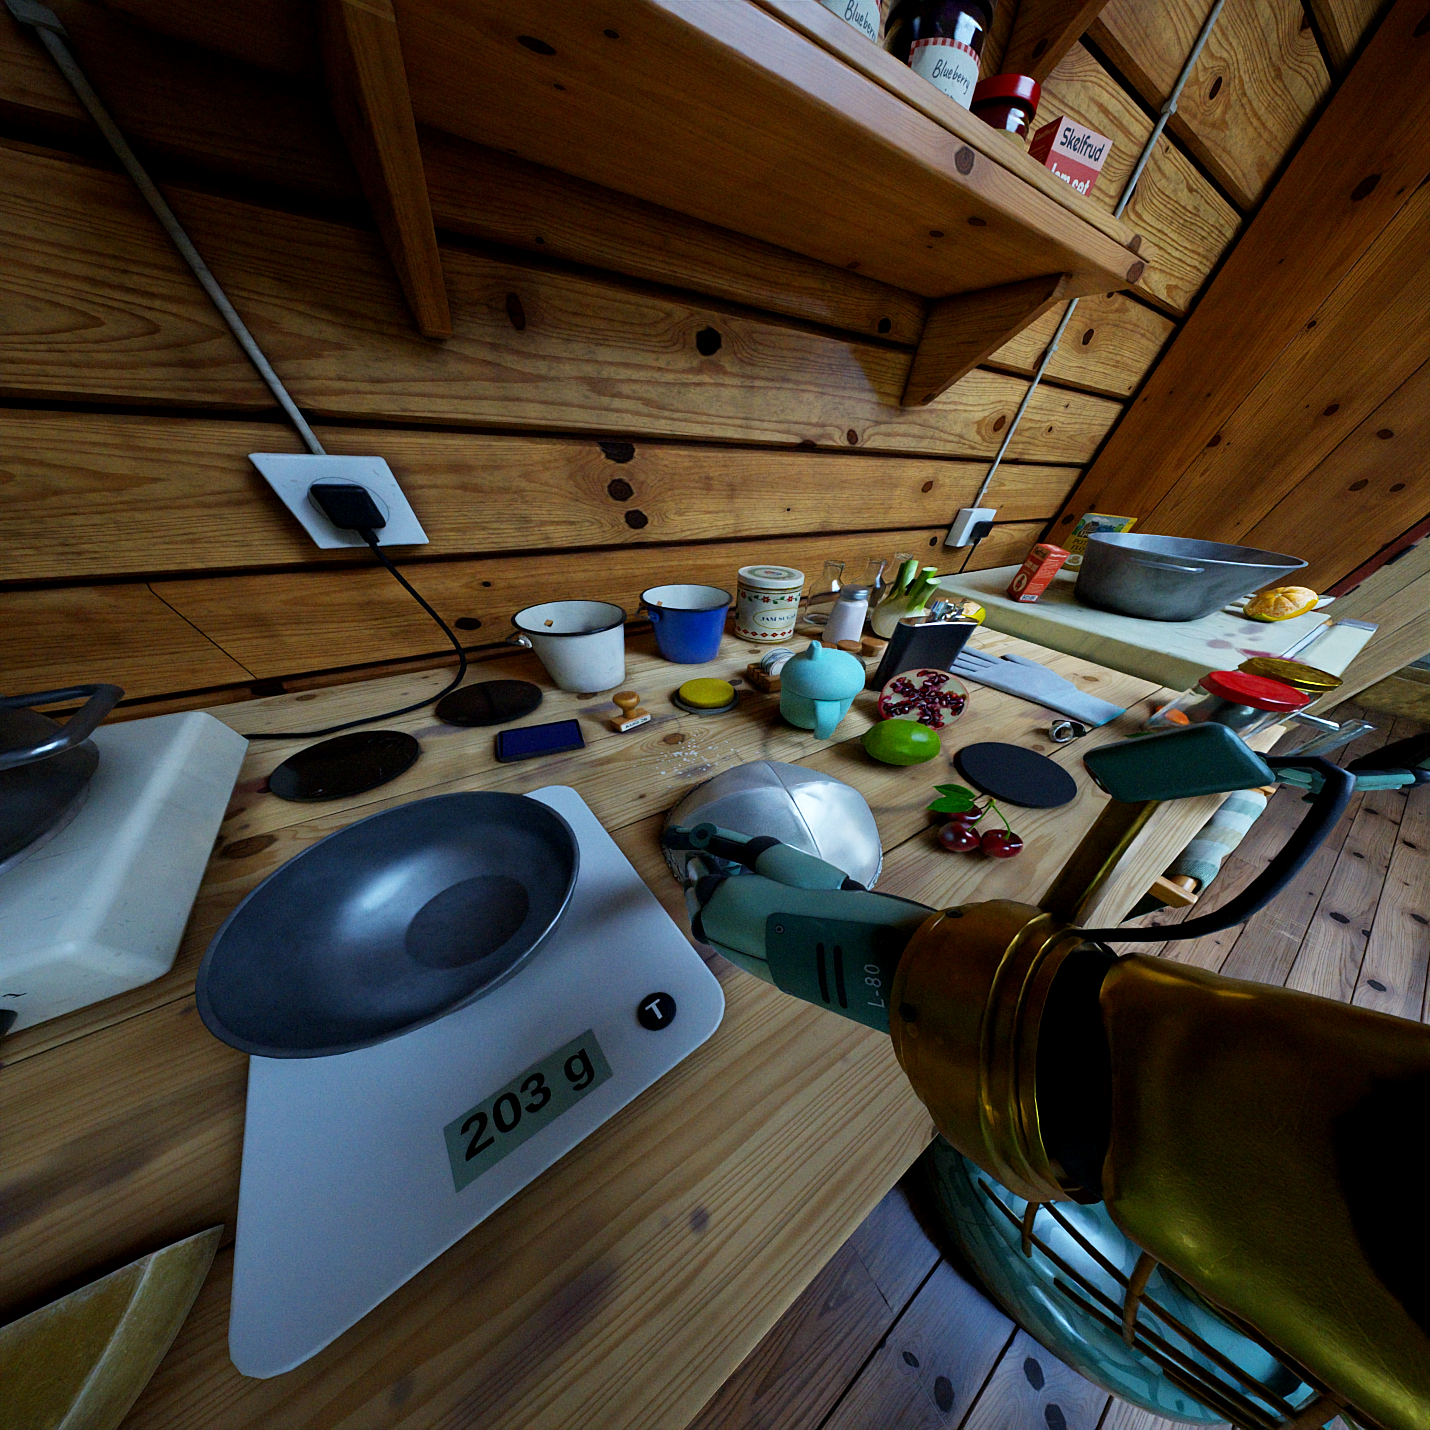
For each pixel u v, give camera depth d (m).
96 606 0.334
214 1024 0.139
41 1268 0.138
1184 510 0.840
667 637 0.502
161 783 0.250
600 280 0.352
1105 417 0.844
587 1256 0.146
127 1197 0.152
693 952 0.219
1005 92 0.323
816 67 0.217
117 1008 0.199
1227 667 0.515
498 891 0.238
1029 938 0.087
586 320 0.361
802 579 0.548
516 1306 0.137
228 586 0.365
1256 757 0.079
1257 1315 0.051
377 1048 0.178
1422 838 1.278
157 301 0.258
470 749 0.373
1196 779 0.084
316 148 0.250
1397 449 0.637
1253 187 0.624
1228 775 0.081
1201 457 0.793
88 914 0.184
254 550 0.357
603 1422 0.121
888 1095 0.187
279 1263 0.132
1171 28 0.428
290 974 0.176
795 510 0.616
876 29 0.260
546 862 0.245
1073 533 0.902
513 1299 0.138
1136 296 0.671
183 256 0.252
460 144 0.272
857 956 0.110
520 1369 0.128
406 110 0.195
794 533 0.650
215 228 0.251
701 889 0.148
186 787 0.262
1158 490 0.857
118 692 0.216
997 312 0.455
